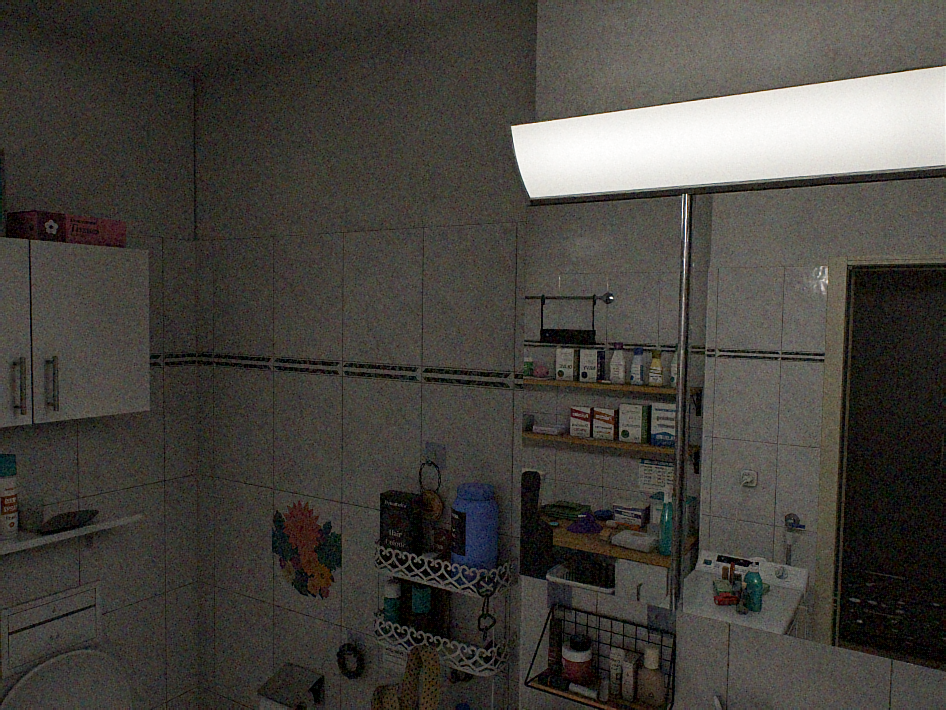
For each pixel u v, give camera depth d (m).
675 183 1.166
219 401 2.162
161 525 2.132
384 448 1.838
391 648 1.850
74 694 1.887
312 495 1.976
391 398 1.819
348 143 1.870
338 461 1.921
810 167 1.055
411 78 1.758
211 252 2.154
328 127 1.904
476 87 1.663
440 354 1.736
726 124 1.068
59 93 1.843
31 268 1.636
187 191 2.165
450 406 1.726
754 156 1.077
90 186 1.920
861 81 0.964
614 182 1.210
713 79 1.301
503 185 1.636
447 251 1.713
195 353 2.203
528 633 1.537
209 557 2.215
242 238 2.084
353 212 1.871
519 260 1.614
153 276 2.076
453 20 1.689
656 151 1.139
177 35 1.836
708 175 1.131
